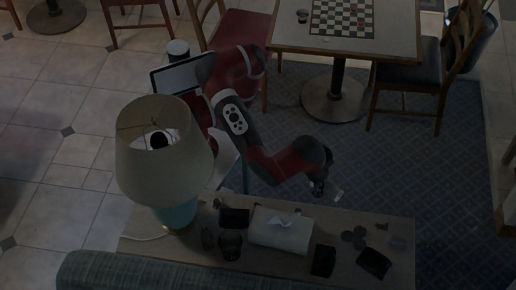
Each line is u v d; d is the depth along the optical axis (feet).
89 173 10.495
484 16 11.802
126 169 5.413
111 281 6.084
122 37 13.069
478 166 10.576
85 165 10.618
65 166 10.604
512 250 9.418
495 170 10.513
